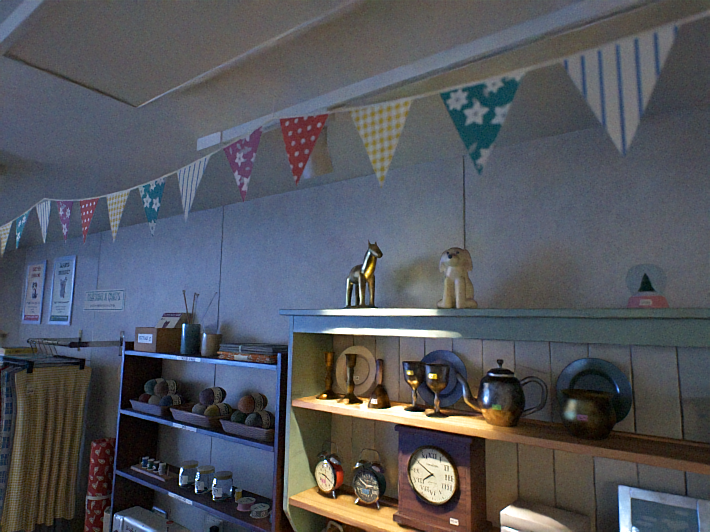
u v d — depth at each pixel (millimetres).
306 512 1505
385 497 1456
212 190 1924
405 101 852
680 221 1111
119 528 1854
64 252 3171
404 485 1259
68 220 1688
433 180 1524
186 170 1252
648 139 1169
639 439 1033
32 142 1426
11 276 3720
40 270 3374
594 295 1203
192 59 893
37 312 3323
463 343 1374
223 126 1285
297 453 1488
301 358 1530
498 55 868
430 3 776
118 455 2122
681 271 1099
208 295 2169
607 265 1193
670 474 1048
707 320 875
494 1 769
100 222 2610
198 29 800
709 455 913
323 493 1482
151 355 2035
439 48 903
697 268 1081
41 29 808
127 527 1831
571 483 1165
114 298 2682
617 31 842
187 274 2288
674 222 1118
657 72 618
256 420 1684
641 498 977
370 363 1535
